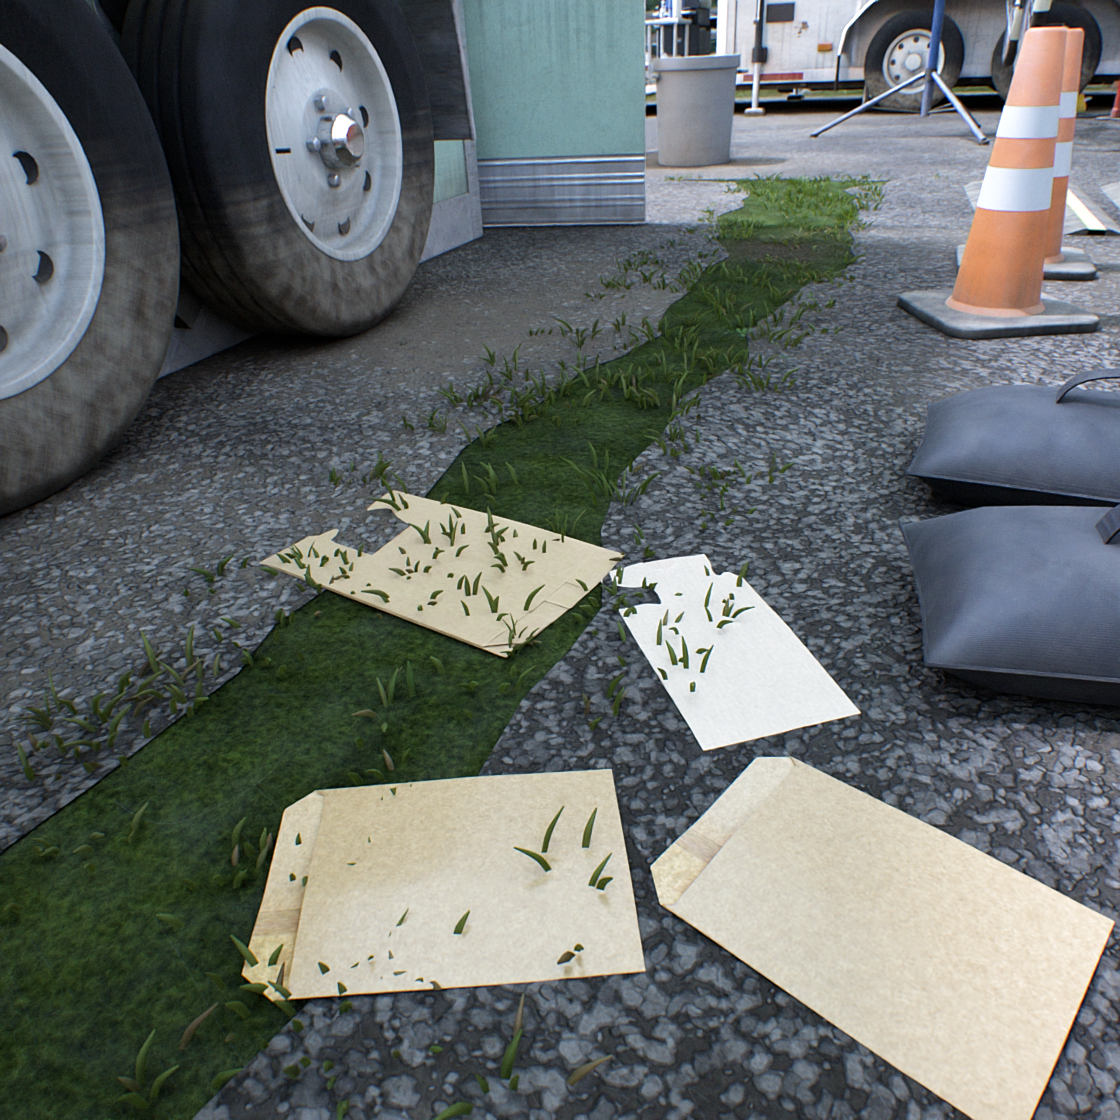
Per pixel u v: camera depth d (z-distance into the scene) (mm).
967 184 2946
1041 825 552
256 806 604
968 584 654
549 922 506
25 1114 426
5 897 544
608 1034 448
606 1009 460
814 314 1620
